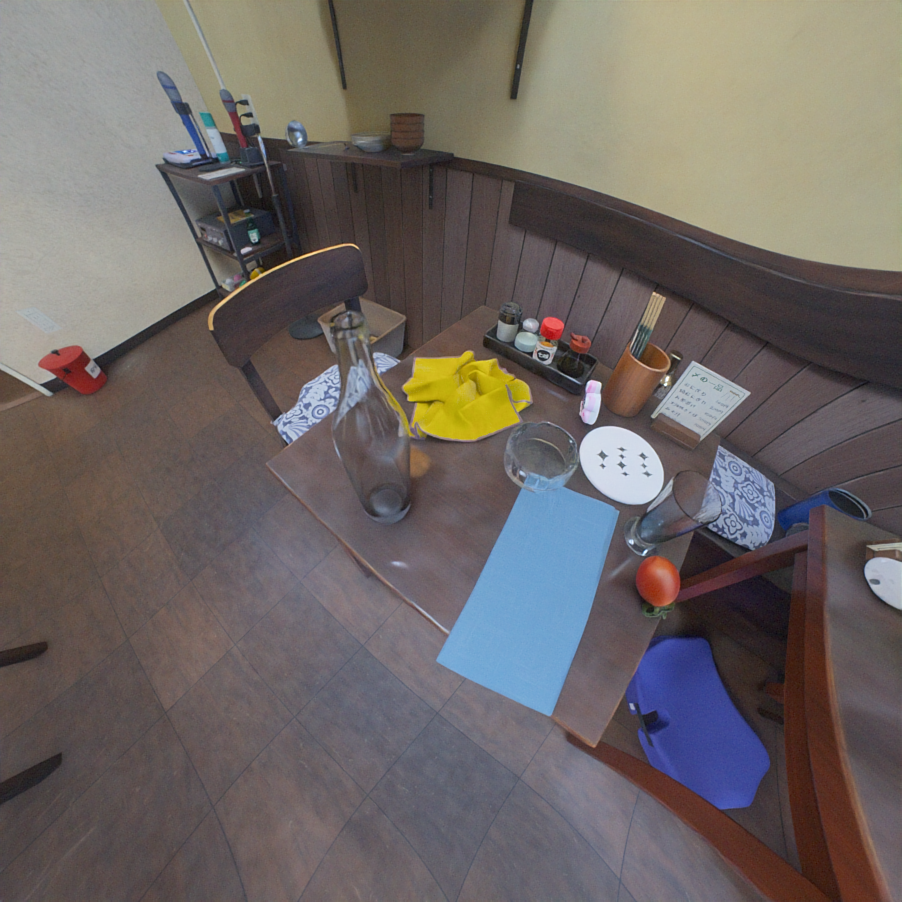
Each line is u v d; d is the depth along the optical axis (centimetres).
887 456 65.7
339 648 95.8
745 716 83.1
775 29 45.7
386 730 83.1
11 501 117.0
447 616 39.6
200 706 82.3
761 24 46.0
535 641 37.7
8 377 162.4
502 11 59.8
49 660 86.5
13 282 127.7
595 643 37.6
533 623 38.9
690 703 81.5
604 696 34.0
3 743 77.4
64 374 140.7
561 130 66.5
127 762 74.4
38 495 118.9
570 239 84.4
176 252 167.4
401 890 64.0
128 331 170.4
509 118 71.2
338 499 48.0
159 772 73.5
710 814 38.3
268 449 136.1
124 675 85.0
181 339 181.0
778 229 54.8
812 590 41.9
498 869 66.0
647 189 64.3
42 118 116.0
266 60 102.6
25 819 70.7
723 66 48.8
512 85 65.5
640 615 39.3
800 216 52.5
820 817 30.3
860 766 30.6
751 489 77.2
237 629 96.4
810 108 47.0
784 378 69.4
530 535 45.4
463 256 114.9
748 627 83.3
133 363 169.6
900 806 29.5
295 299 76.1
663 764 73.4
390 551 44.0
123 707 80.6
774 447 81.0
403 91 81.3
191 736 77.9
